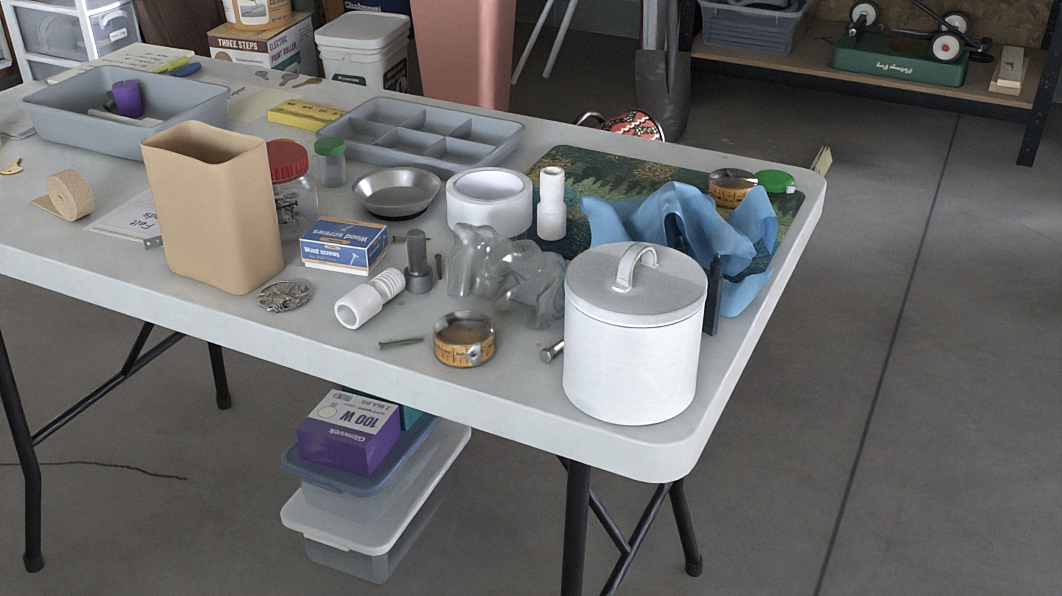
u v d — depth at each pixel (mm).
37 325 2288
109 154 1313
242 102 1480
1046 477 1857
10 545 1707
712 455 1911
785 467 1882
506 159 1307
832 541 1720
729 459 1901
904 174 2988
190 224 1002
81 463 1887
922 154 3113
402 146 1334
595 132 1384
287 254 1093
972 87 3062
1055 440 1947
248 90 1519
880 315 2329
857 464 1888
